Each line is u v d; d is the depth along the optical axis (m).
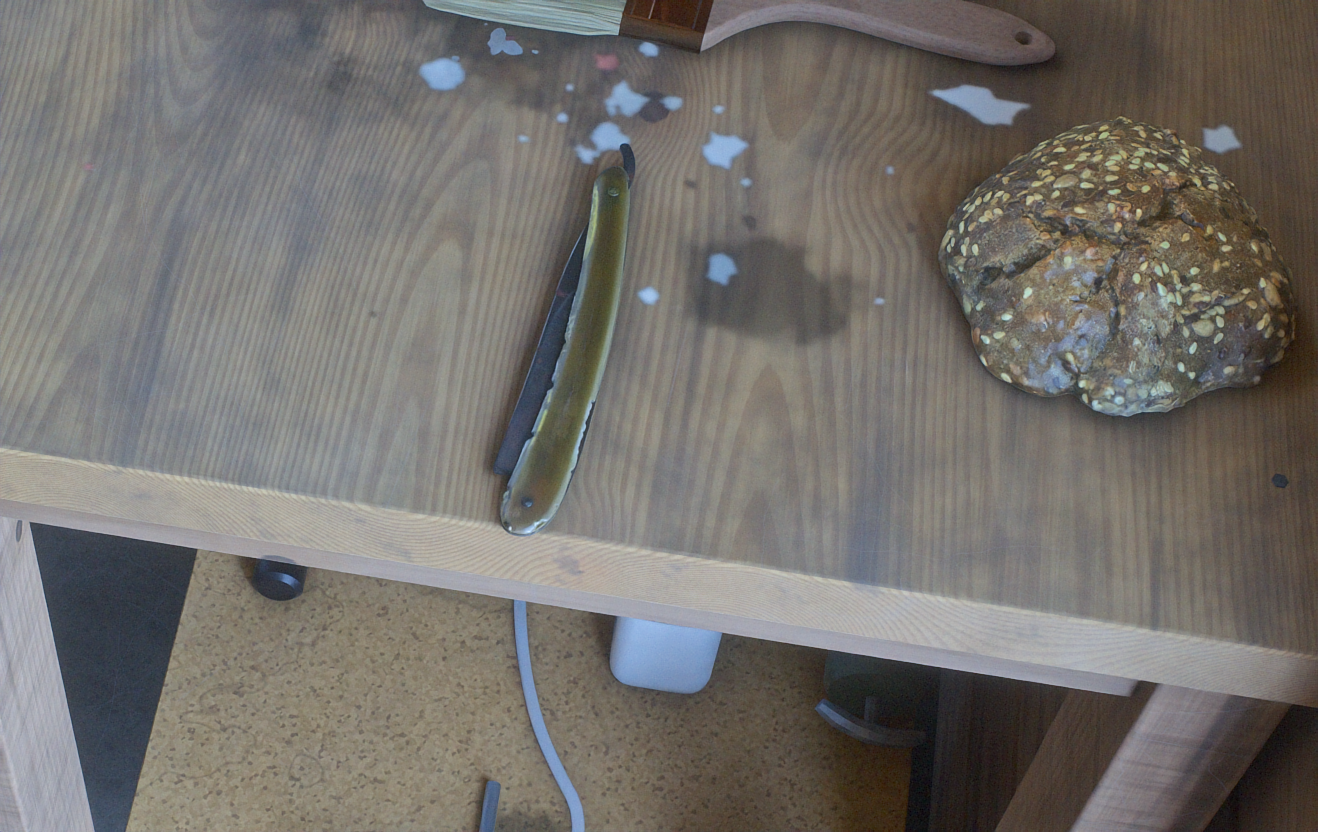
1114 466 0.796
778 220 0.847
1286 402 0.811
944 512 0.786
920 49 0.890
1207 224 0.804
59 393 0.803
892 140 0.867
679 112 0.871
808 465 0.794
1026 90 0.881
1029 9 0.903
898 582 0.772
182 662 1.411
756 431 0.800
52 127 0.862
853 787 1.377
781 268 0.834
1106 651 0.778
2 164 0.853
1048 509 0.787
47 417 0.798
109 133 0.861
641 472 0.791
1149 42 0.896
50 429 0.796
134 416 0.799
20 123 0.863
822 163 0.861
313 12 0.893
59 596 1.778
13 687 1.036
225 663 1.411
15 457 0.793
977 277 0.814
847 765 1.384
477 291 0.828
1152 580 0.774
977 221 0.815
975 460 0.796
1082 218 0.797
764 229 0.844
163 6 0.894
